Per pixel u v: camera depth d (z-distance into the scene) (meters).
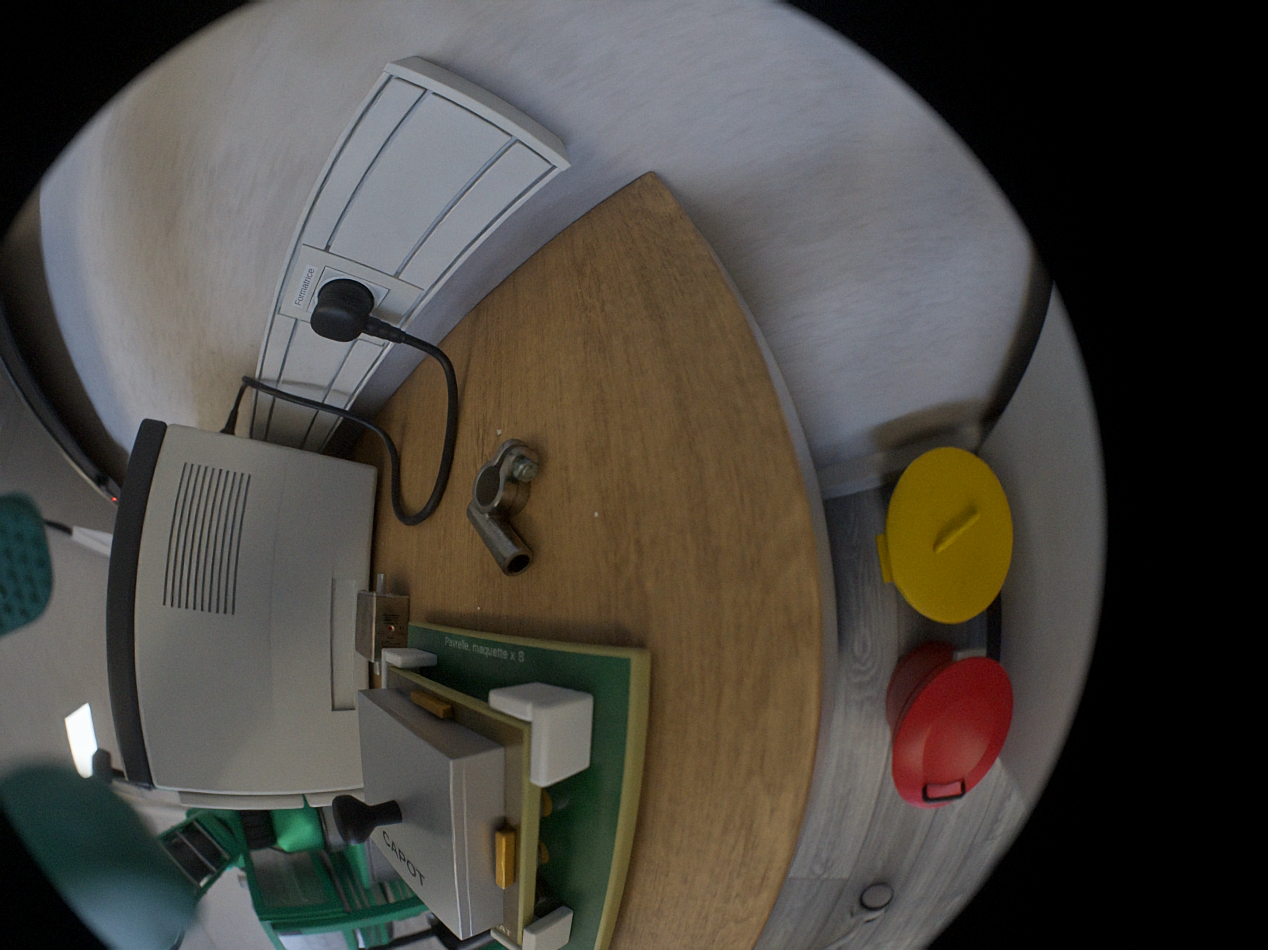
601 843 0.098
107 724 1.480
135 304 0.159
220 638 0.221
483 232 0.159
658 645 0.117
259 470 0.268
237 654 0.228
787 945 0.277
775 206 0.138
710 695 0.098
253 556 0.254
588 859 0.099
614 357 0.150
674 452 0.123
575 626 0.146
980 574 0.207
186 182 0.086
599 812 0.103
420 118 0.084
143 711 0.155
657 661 0.116
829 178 0.094
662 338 0.131
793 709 0.077
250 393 0.345
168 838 0.176
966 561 0.232
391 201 0.129
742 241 0.178
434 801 0.103
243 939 1.445
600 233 0.166
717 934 0.058
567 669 0.128
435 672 0.198
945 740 0.173
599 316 0.160
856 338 0.235
